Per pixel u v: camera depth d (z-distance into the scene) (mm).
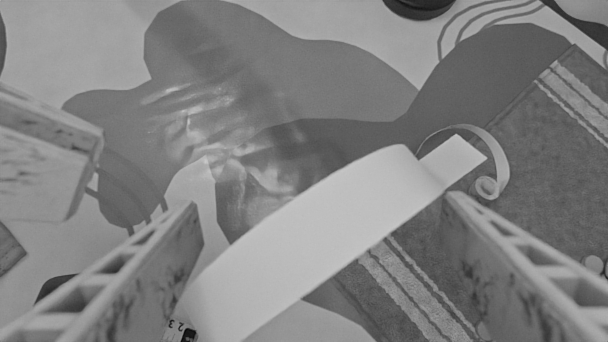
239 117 381
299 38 404
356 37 405
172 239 81
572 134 374
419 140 376
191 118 380
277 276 75
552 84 388
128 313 61
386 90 389
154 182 363
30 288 338
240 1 415
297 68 395
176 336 315
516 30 408
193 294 88
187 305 94
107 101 384
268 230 77
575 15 409
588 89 386
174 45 401
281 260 75
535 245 66
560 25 410
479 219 77
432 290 336
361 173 83
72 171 69
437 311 332
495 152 363
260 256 77
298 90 389
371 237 76
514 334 61
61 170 68
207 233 352
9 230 351
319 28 407
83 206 357
